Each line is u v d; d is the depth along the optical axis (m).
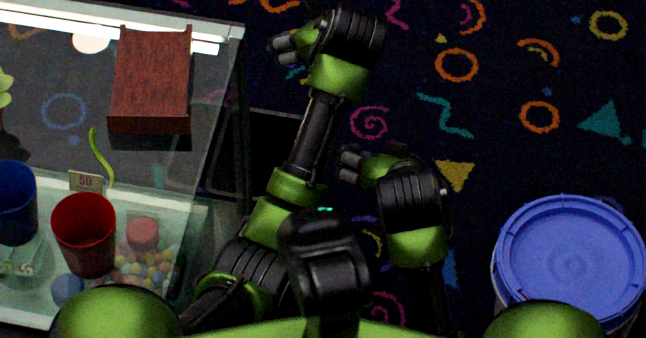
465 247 3.320
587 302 2.965
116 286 1.617
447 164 3.449
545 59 3.633
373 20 1.988
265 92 3.562
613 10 3.728
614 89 3.583
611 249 3.038
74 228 2.196
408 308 3.229
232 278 1.905
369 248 3.315
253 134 3.191
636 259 3.000
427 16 3.705
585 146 3.484
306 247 1.384
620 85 3.590
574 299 2.969
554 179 3.429
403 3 3.729
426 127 3.509
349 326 1.374
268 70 3.600
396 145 2.057
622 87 3.587
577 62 3.629
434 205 1.914
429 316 1.966
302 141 2.001
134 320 1.520
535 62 3.627
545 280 2.994
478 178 3.428
